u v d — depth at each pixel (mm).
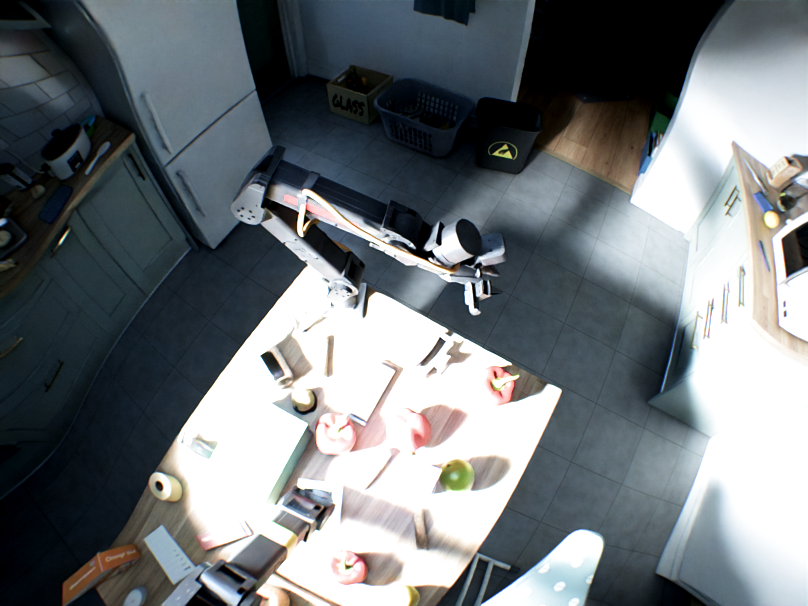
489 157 2298
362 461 758
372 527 691
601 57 2729
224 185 1891
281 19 2426
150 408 1642
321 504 646
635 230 2203
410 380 843
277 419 710
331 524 682
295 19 2453
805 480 913
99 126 1371
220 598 316
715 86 1295
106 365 1728
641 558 1261
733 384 1176
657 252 2128
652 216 2266
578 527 1416
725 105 1328
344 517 700
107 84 1151
